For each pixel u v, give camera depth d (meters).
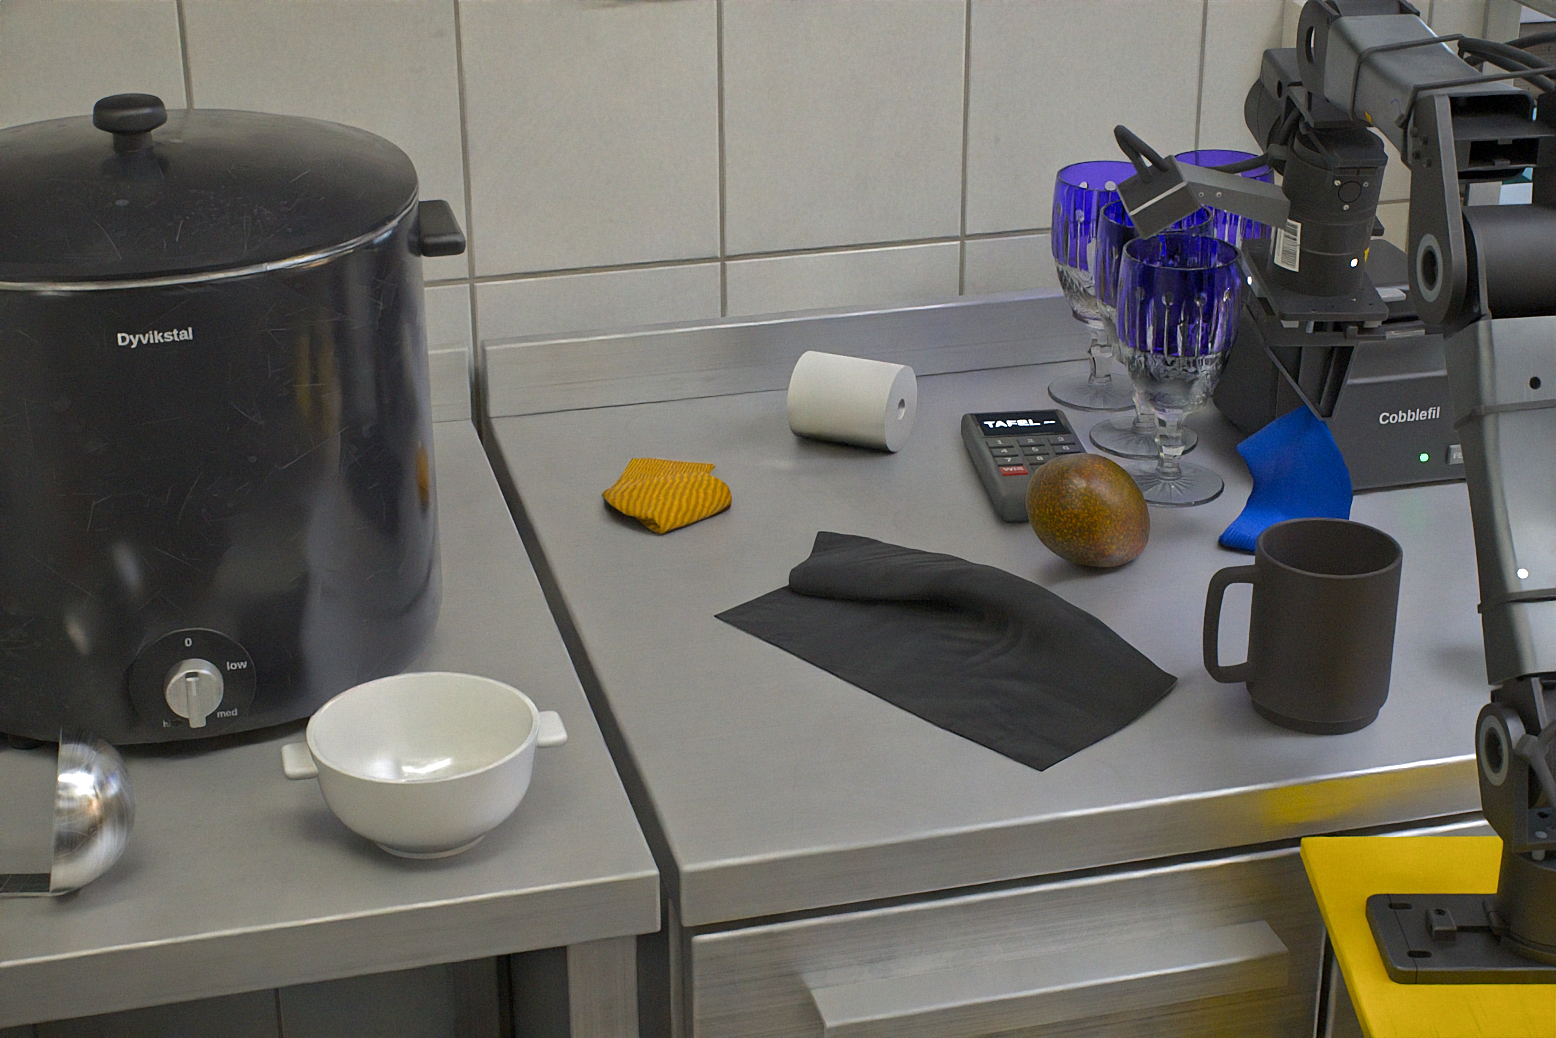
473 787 1.391
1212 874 1.520
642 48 1.979
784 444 1.976
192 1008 2.211
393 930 1.393
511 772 1.408
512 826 1.465
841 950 1.473
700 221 2.047
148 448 1.448
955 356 2.106
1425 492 1.889
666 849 1.458
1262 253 1.731
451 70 1.948
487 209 1.998
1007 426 1.946
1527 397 1.392
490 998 2.189
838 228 2.079
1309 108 1.642
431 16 1.928
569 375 2.027
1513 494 1.387
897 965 1.487
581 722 1.576
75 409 1.433
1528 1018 1.350
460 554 1.797
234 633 1.507
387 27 1.923
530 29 1.951
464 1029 2.195
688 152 2.021
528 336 2.021
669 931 1.480
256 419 1.463
